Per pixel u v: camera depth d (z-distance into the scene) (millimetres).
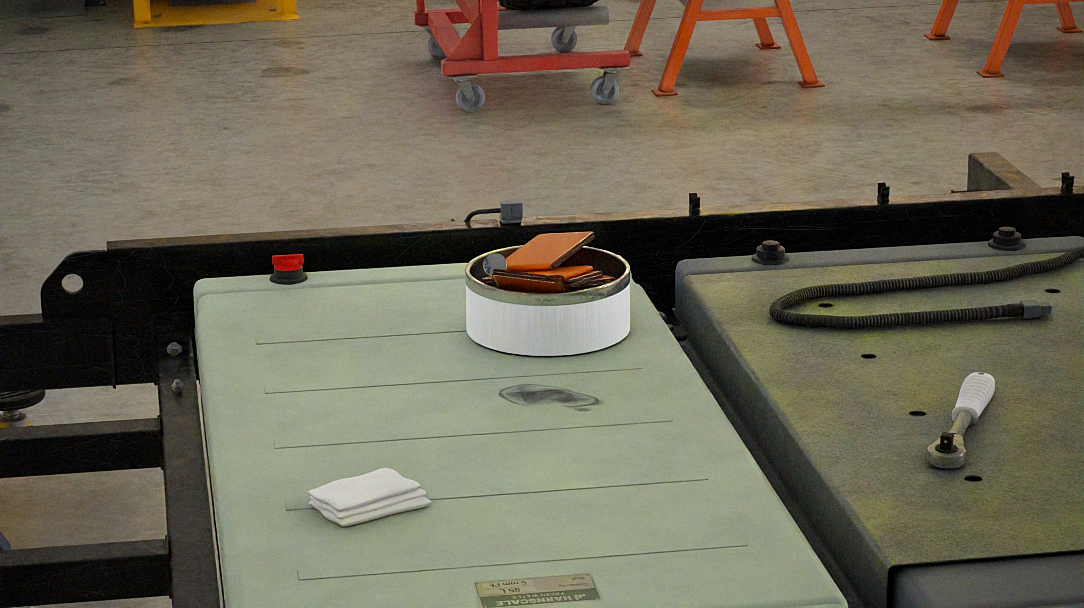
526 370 3122
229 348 3214
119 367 3586
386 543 2636
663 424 2948
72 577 2788
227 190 5988
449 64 6584
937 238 3725
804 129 6421
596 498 2743
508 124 6521
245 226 5708
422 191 5950
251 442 2909
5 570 2773
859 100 6692
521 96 6798
